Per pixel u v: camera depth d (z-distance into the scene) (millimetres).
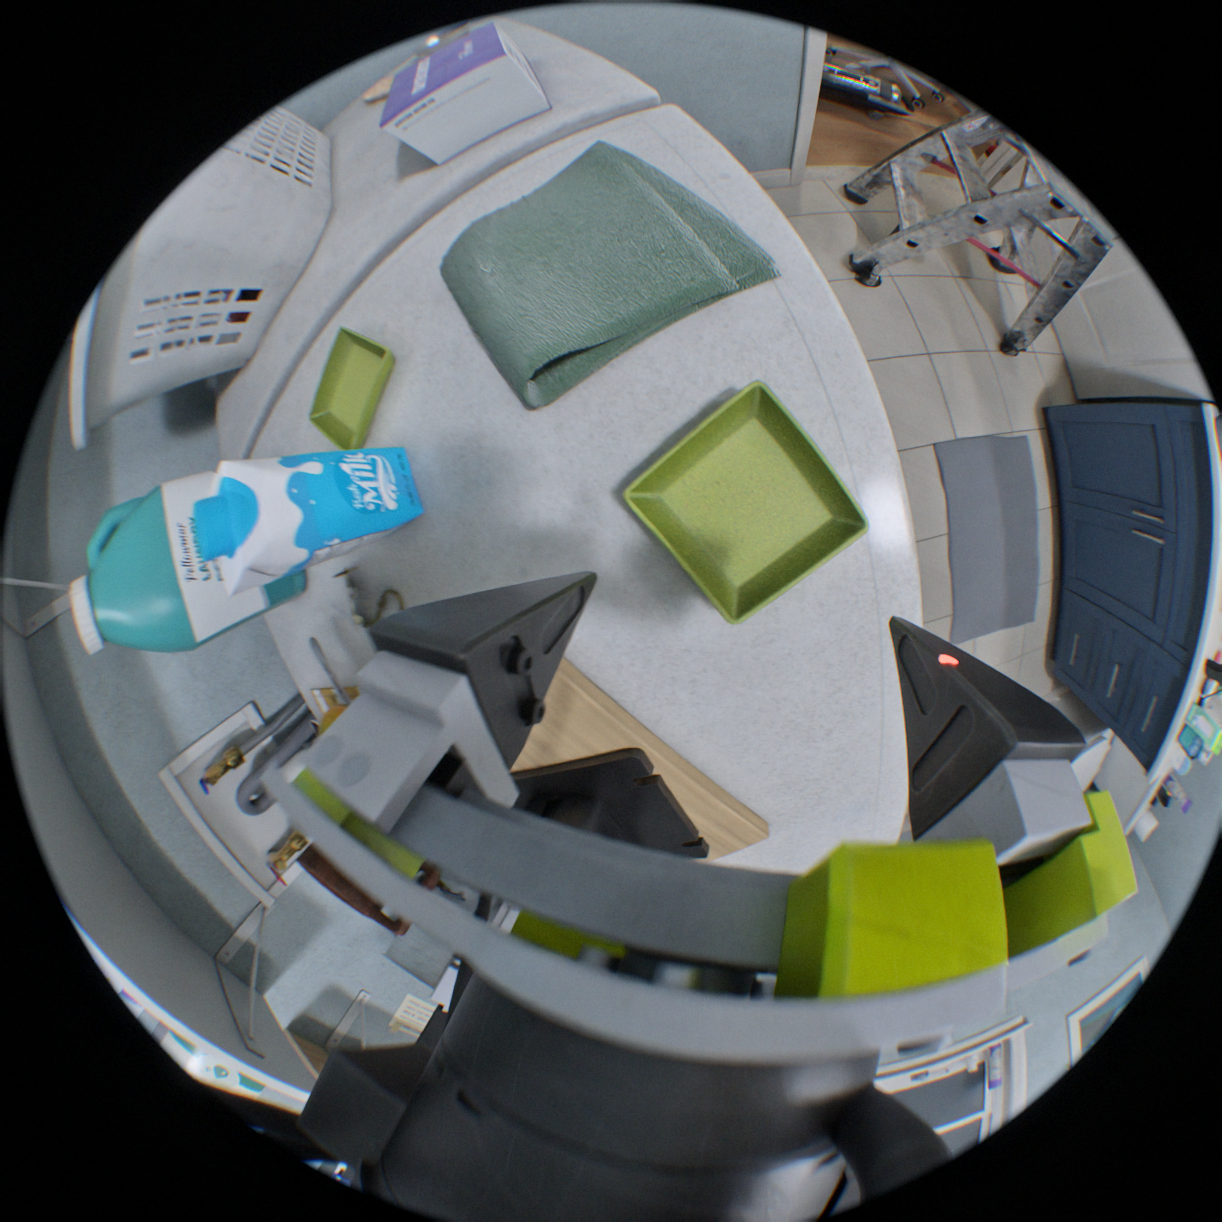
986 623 913
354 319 164
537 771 257
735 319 130
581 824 220
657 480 162
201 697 281
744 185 85
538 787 258
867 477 145
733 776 238
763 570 173
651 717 234
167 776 179
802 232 583
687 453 153
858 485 148
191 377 124
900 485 141
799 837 250
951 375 650
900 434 807
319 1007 201
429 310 155
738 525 168
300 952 250
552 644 85
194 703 266
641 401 160
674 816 234
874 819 225
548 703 230
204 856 190
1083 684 574
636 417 164
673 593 197
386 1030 271
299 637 338
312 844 234
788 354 131
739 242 103
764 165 396
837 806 228
